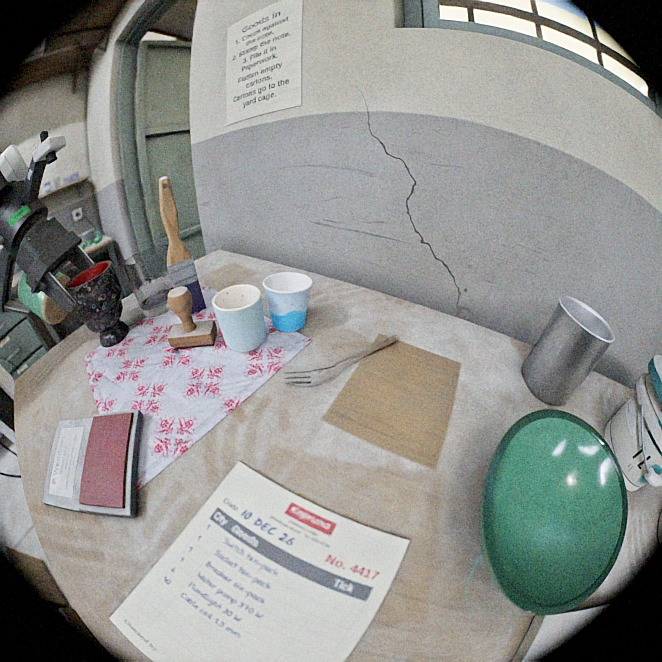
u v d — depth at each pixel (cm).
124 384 21.7
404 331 31.5
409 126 25.1
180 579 7.9
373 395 23.3
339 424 20.6
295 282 32.0
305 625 6.6
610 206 14.2
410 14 14.8
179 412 20.1
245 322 24.2
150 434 17.5
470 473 15.8
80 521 8.1
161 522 11.4
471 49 13.5
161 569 8.0
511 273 28.3
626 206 12.2
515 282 28.5
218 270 46.1
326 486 15.9
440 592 8.1
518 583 5.4
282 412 21.5
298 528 12.9
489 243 28.2
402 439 19.2
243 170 42.6
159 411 19.8
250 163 40.9
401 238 35.2
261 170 40.7
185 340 26.3
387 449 18.5
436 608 7.0
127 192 89.2
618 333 19.7
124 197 91.0
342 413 21.6
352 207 36.5
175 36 77.4
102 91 50.6
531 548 8.3
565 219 19.9
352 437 19.6
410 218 32.7
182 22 63.2
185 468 15.8
